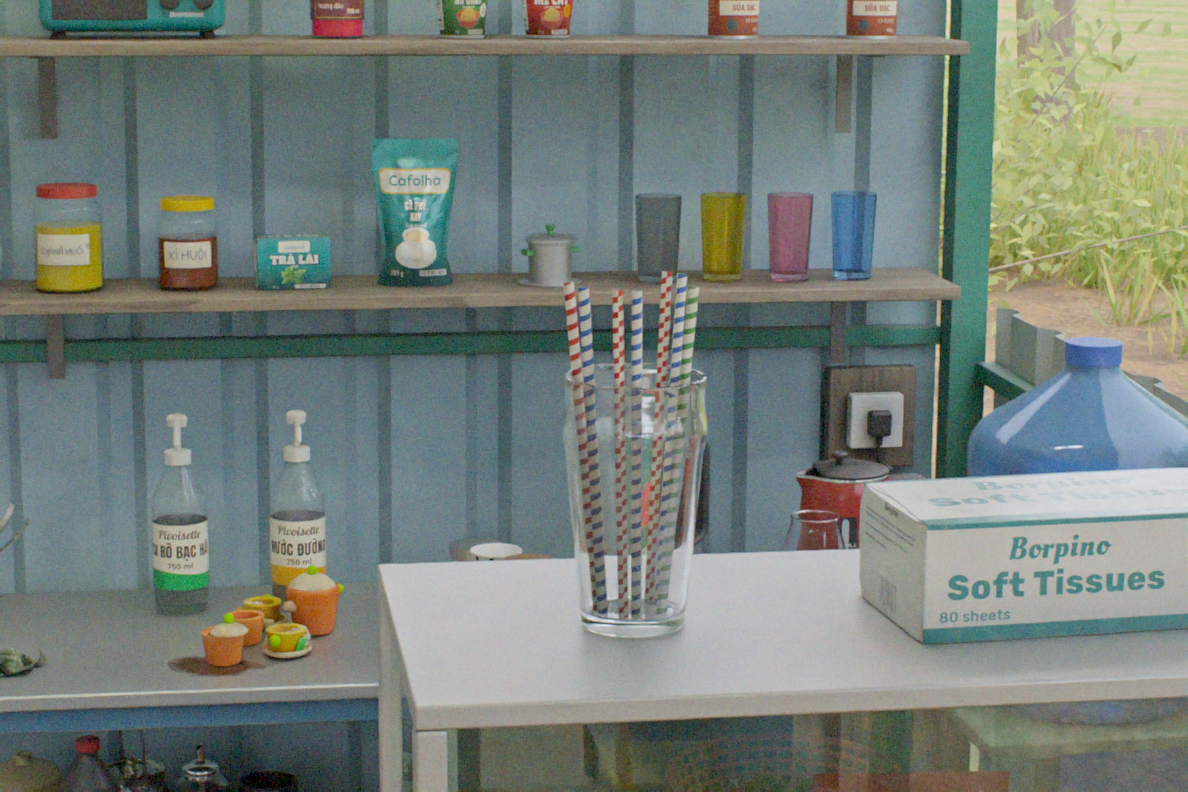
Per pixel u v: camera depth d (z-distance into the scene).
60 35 3.459
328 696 3.233
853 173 3.867
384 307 3.518
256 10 3.667
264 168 3.704
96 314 3.711
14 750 3.837
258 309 3.491
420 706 1.308
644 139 3.784
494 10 3.733
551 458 3.857
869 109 3.832
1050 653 1.410
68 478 3.747
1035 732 2.654
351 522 3.838
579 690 1.337
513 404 3.831
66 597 3.639
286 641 3.331
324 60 3.687
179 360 3.739
